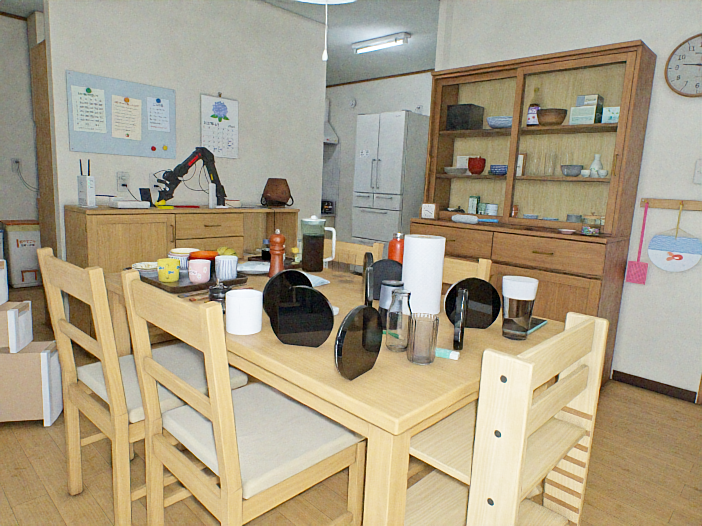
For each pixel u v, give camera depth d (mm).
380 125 5403
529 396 822
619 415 2454
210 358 929
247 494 1041
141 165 3328
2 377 2023
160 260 1684
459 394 905
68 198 3029
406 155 5274
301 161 4362
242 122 3858
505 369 843
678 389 2692
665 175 2655
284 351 1052
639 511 1709
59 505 1597
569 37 2944
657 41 2628
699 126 2530
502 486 867
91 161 3094
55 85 2888
